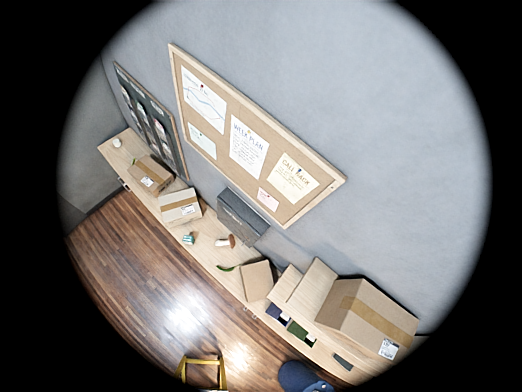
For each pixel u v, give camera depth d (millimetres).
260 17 328
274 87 419
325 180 489
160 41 562
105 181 1929
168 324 1764
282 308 1032
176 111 819
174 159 1215
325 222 636
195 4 387
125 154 1557
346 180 461
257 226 928
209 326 1859
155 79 755
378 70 273
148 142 1415
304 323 1021
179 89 658
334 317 630
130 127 1686
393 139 327
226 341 1831
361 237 564
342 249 677
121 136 1621
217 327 1874
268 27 333
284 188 636
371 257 595
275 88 419
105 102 1386
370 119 332
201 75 530
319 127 413
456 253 373
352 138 379
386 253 535
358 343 547
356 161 408
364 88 304
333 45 289
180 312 1848
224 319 1928
